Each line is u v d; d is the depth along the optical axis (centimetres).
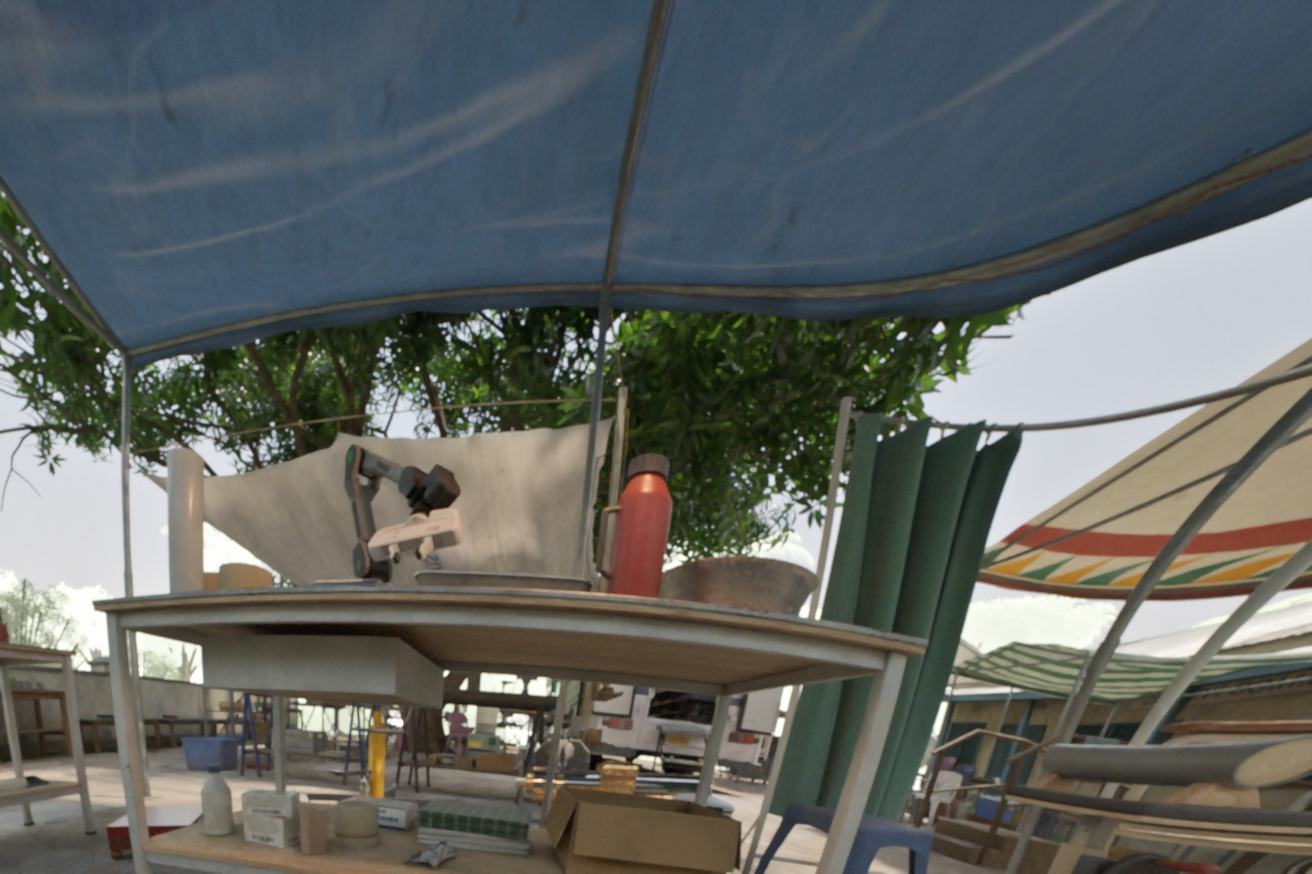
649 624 62.8
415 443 279.3
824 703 148.7
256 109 107.1
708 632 61.4
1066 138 105.5
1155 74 101.8
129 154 117.4
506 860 104.0
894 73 96.9
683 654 84.6
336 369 532.6
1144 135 106.8
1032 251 115.8
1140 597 134.3
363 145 110.8
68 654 157.8
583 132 107.0
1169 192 111.4
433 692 118.1
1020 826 439.9
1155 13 96.3
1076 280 120.0
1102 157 108.2
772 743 940.2
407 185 118.4
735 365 264.4
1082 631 1310.6
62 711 450.6
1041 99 100.7
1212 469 206.0
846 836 65.1
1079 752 80.1
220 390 617.5
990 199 111.1
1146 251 116.7
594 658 101.7
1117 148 107.6
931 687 138.9
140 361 188.1
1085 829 79.1
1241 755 60.4
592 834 90.5
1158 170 110.0
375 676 84.6
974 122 101.5
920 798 574.8
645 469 59.3
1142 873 70.0
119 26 101.7
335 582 81.6
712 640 61.6
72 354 383.7
